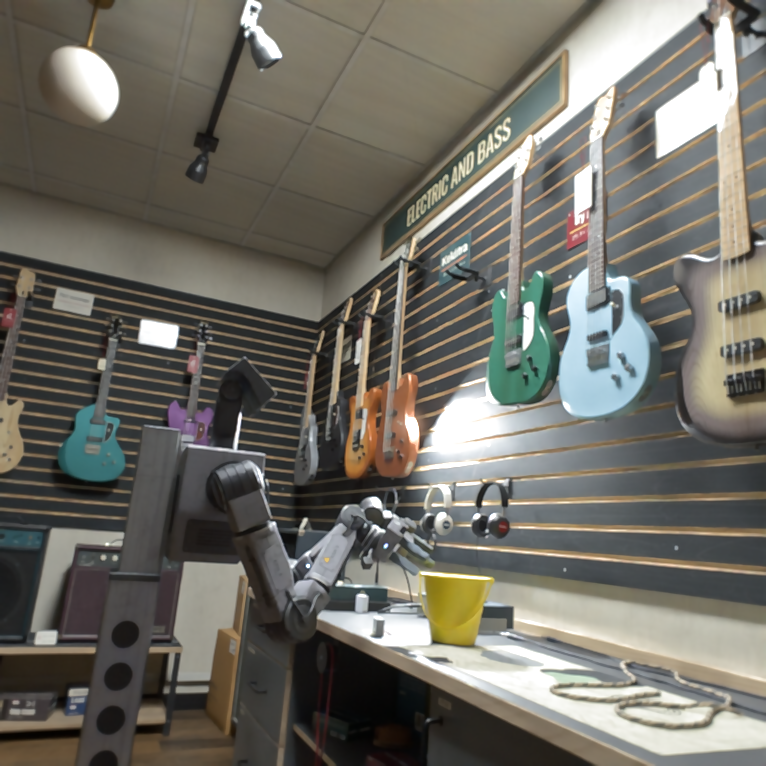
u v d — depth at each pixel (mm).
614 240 1854
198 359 3864
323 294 4486
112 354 3672
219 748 3044
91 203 3870
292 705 2059
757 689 1256
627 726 933
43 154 3384
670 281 1639
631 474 1646
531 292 1976
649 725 944
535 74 2438
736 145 1368
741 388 1264
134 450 3748
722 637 1369
